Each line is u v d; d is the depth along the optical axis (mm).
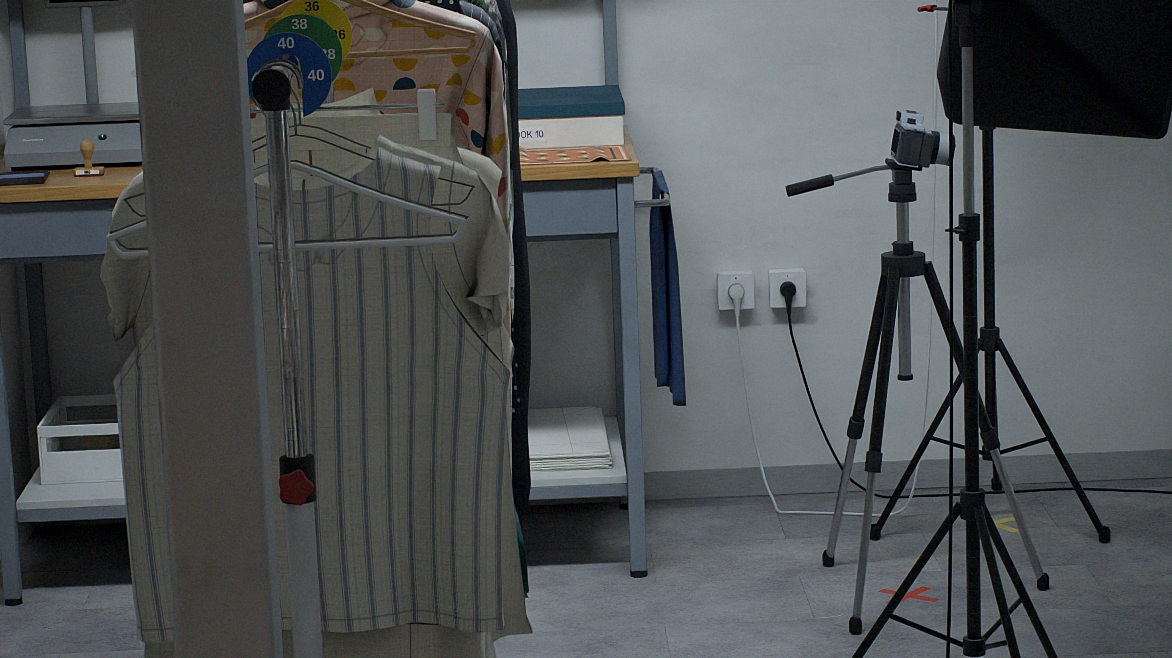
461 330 3432
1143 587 6032
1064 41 4942
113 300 3514
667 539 6528
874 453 5810
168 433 1440
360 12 4108
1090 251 6782
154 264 1423
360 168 3495
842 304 6790
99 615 6117
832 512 6679
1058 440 6870
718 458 6855
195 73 1405
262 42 3313
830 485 6869
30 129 6306
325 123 3625
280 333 3173
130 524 3480
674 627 5883
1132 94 4976
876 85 6690
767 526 6603
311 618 3233
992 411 6494
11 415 6578
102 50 6623
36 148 6257
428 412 3466
